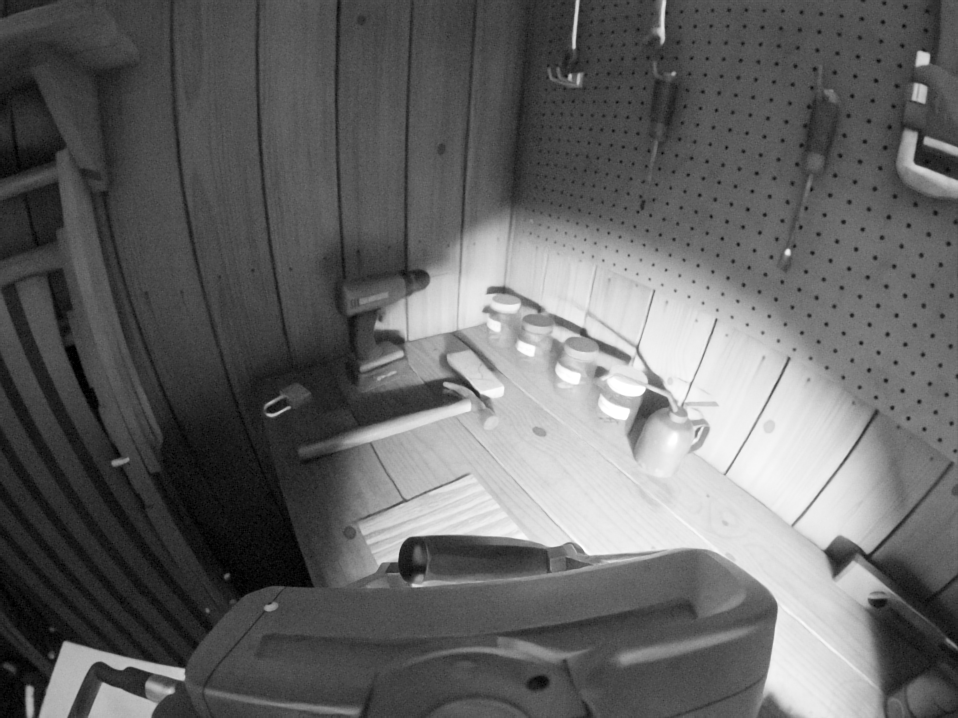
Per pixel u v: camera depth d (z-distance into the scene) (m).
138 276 0.482
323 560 0.408
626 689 0.070
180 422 0.641
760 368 0.475
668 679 0.070
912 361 0.275
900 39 0.164
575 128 0.598
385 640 0.105
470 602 0.125
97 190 0.364
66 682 0.226
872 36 0.188
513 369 0.796
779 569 0.401
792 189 0.350
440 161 0.691
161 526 0.530
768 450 0.487
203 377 0.634
